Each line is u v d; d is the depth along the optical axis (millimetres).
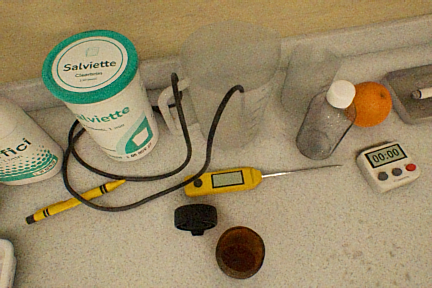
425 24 524
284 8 452
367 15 499
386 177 417
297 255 389
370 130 480
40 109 510
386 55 558
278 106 505
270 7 445
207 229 399
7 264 354
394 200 423
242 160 457
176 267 385
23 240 404
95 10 393
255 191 433
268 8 446
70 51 348
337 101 352
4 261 356
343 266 382
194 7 419
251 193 432
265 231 405
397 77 527
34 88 465
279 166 452
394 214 413
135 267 385
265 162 455
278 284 373
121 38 355
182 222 363
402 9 503
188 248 396
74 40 357
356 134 476
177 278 378
